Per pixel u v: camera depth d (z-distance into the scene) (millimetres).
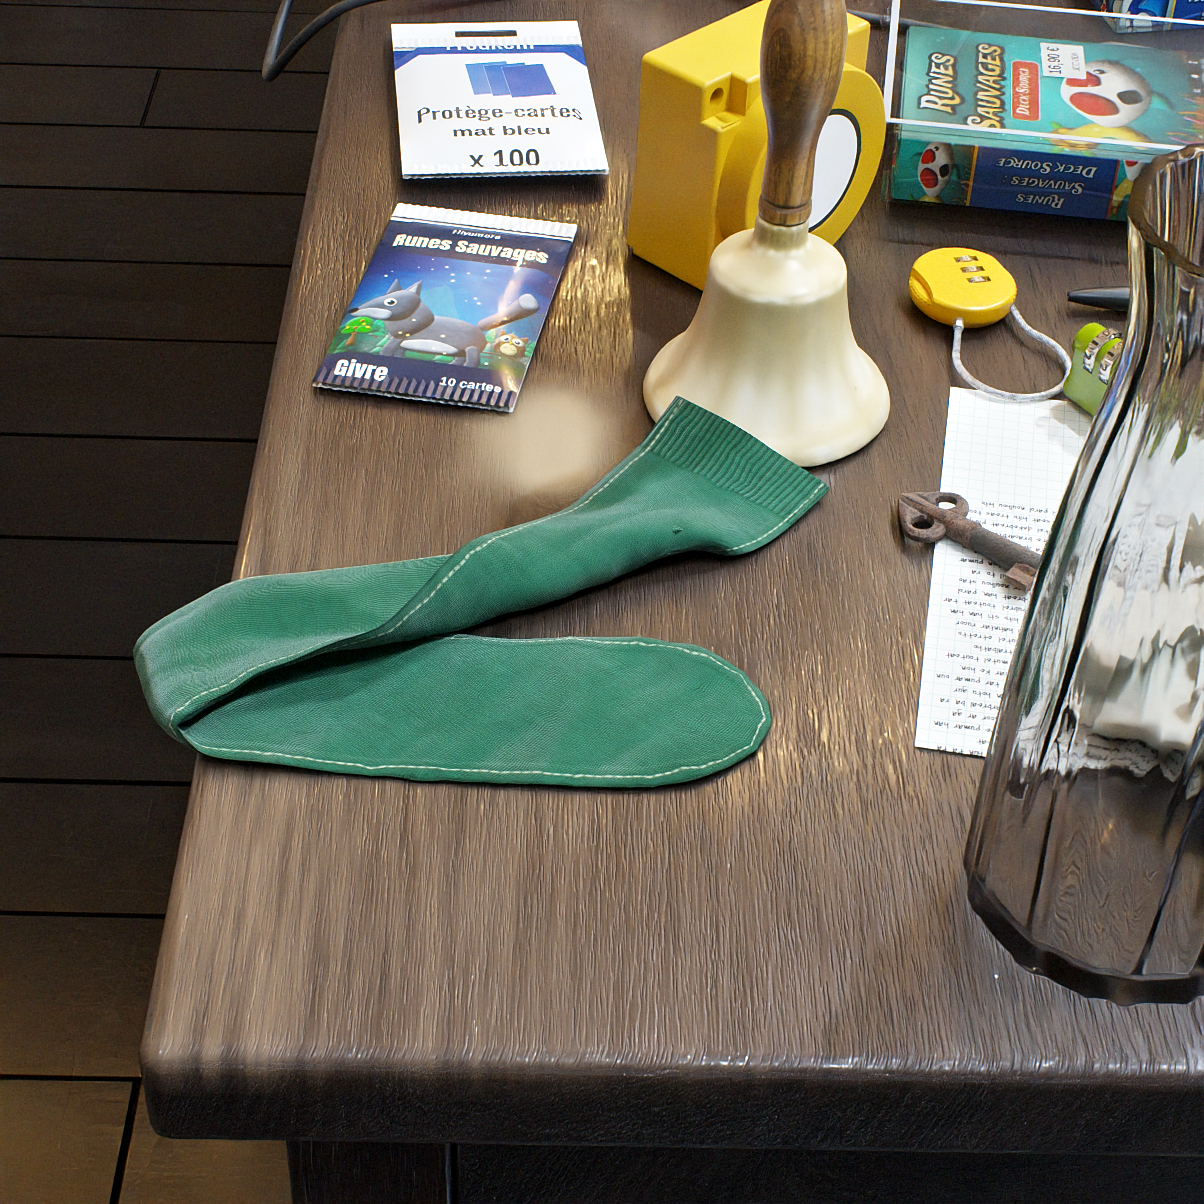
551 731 625
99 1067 1765
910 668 655
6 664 2114
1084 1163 606
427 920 575
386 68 925
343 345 763
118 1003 1813
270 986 557
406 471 719
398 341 764
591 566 667
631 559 673
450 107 873
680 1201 616
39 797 1985
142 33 3094
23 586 2200
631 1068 544
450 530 697
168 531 2273
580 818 605
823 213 808
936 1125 557
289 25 3127
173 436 2395
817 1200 616
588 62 936
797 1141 561
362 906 578
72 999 1815
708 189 776
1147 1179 610
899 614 673
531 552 661
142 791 1996
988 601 678
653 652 651
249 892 581
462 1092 547
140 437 2394
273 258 2669
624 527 677
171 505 2306
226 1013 550
